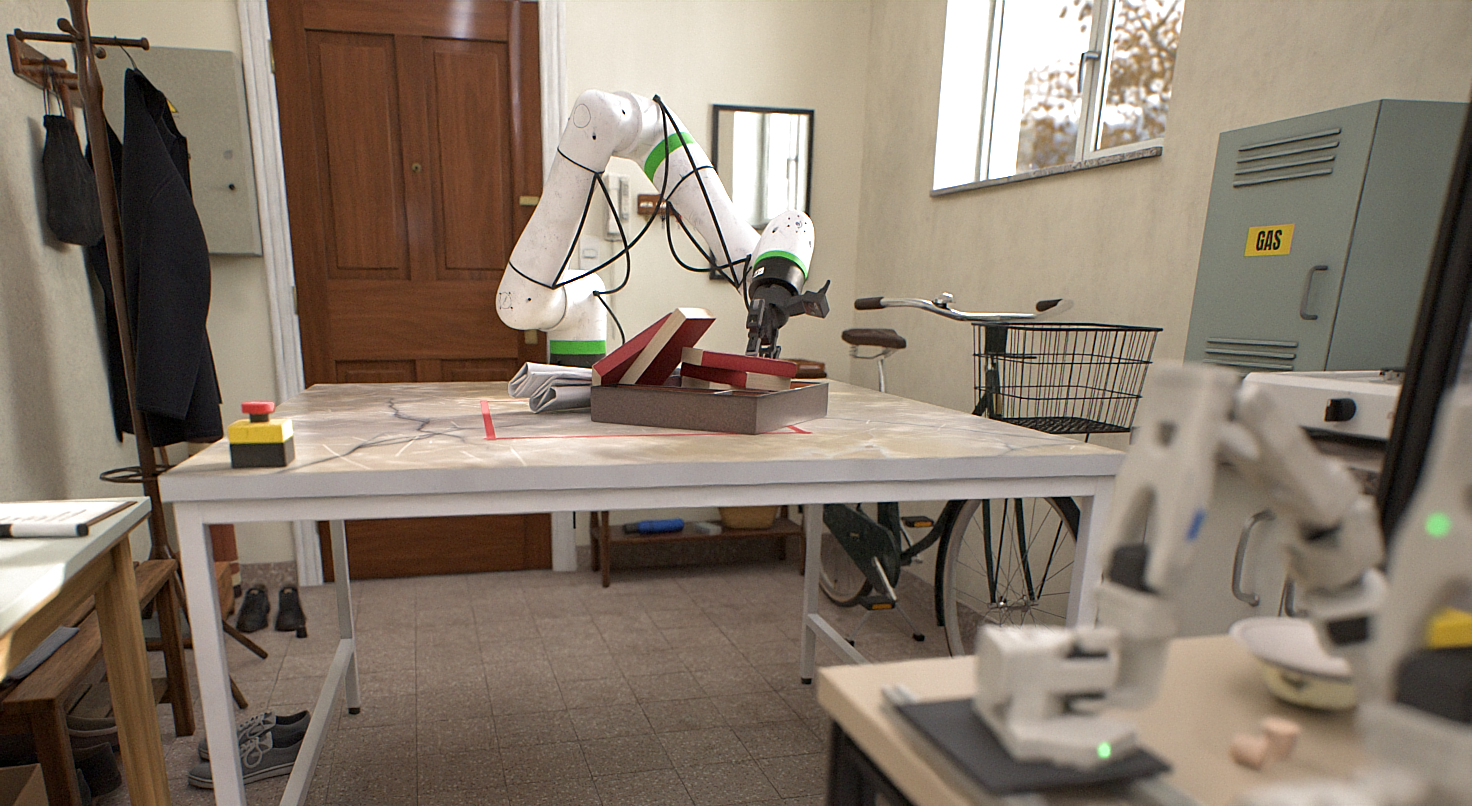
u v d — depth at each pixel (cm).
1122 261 244.9
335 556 250.8
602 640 321.7
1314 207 167.0
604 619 342.4
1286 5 195.5
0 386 230.4
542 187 358.1
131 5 313.5
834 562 417.0
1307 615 133.2
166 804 158.7
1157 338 235.0
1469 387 89.2
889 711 76.6
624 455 137.0
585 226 365.3
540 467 128.0
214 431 255.6
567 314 222.0
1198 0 216.6
